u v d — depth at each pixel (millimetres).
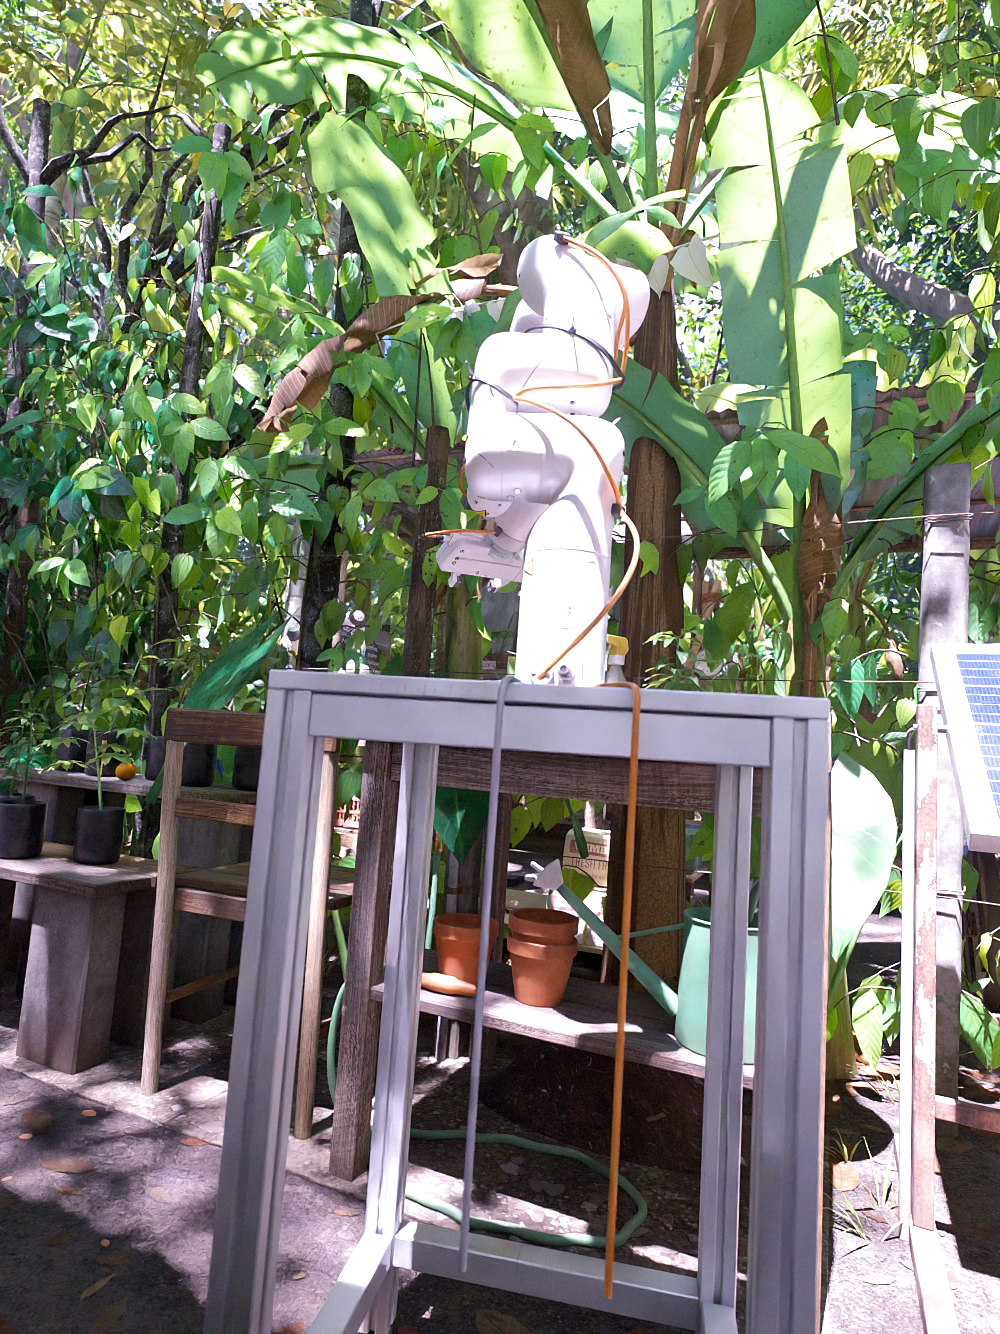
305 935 649
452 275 2493
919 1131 1241
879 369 5610
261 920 622
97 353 3236
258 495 2548
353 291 2420
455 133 2716
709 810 1135
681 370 13998
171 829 1574
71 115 5700
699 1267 889
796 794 561
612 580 2109
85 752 2345
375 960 1341
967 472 1774
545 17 1843
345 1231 1165
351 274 2338
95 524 2756
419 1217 1205
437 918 1433
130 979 1790
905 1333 1034
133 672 2323
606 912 2017
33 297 3314
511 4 1986
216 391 2351
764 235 1641
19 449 3268
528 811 2151
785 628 2053
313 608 2564
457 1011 1258
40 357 3423
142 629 2892
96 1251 1084
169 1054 1734
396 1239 946
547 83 2077
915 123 1948
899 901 1919
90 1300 992
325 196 2945
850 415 1748
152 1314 976
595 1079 1513
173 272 4843
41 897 1703
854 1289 1114
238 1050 612
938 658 1490
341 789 2295
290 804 628
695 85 1866
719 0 1797
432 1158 1377
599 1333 996
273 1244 617
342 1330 791
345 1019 1330
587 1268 912
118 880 1660
